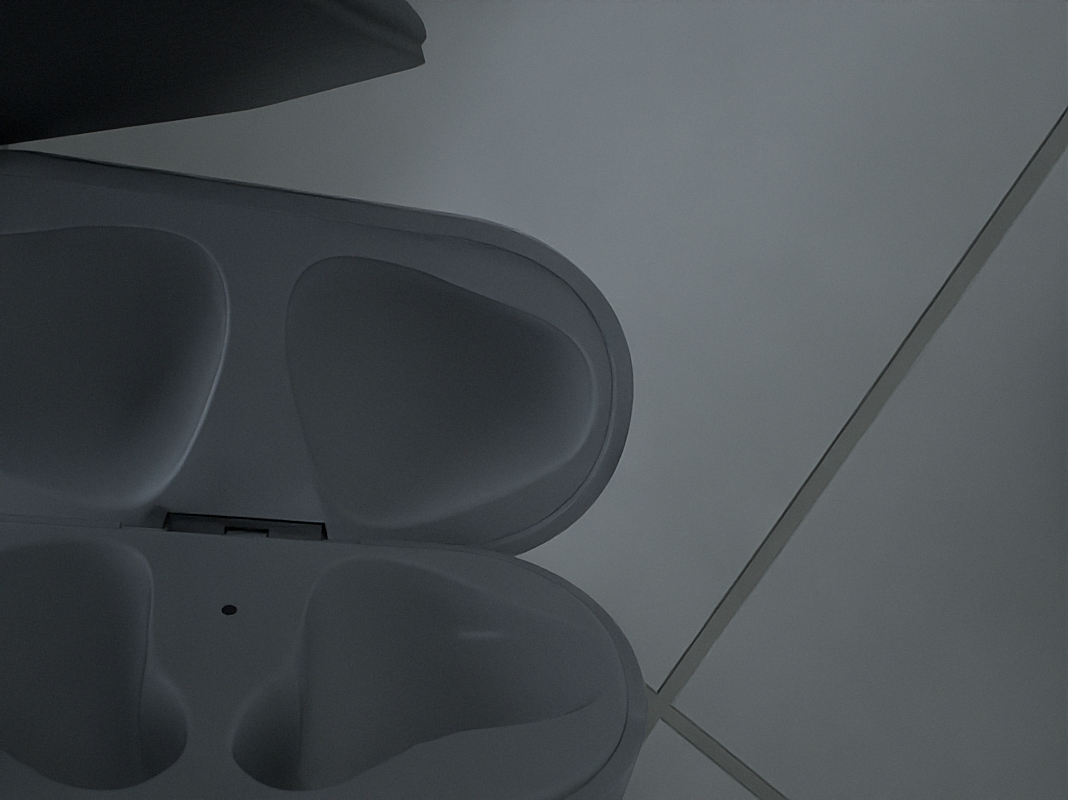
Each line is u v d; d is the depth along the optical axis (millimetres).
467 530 66
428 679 61
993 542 131
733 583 143
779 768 144
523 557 153
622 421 65
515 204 148
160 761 53
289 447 61
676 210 140
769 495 140
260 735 52
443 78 150
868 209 132
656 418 144
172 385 63
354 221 56
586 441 65
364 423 68
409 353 69
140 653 56
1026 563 130
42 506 58
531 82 145
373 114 154
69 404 62
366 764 59
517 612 60
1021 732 132
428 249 58
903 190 130
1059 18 122
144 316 63
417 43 60
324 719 59
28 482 58
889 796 139
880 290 133
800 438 138
